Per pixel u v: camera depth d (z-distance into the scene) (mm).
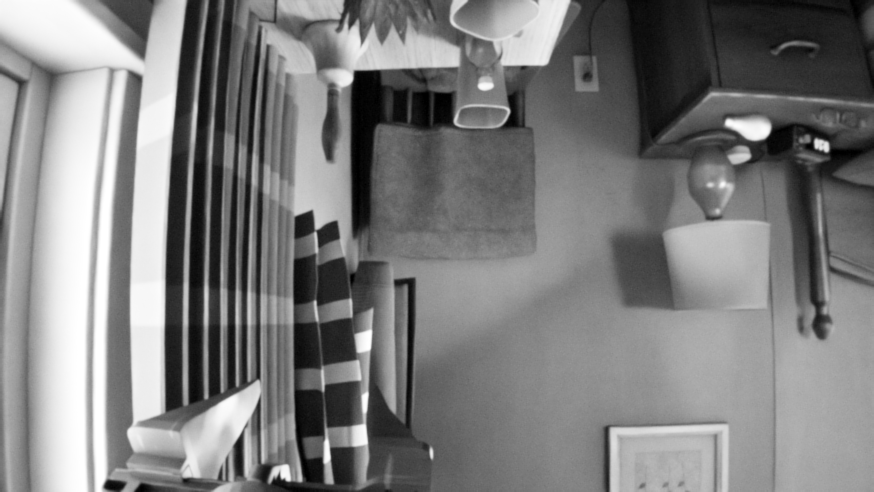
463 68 560
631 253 1309
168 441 217
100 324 330
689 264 1072
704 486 1240
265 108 437
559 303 1308
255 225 407
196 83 306
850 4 921
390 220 1214
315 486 207
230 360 367
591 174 1333
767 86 913
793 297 1275
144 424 216
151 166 298
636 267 1305
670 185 1319
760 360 1266
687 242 1073
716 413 1261
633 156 1331
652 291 1298
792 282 1278
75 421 319
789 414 1249
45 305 327
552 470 1272
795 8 924
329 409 744
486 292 1320
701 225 1042
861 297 1263
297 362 709
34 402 321
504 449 1283
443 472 1286
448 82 1066
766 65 917
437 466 1288
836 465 1227
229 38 361
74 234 330
